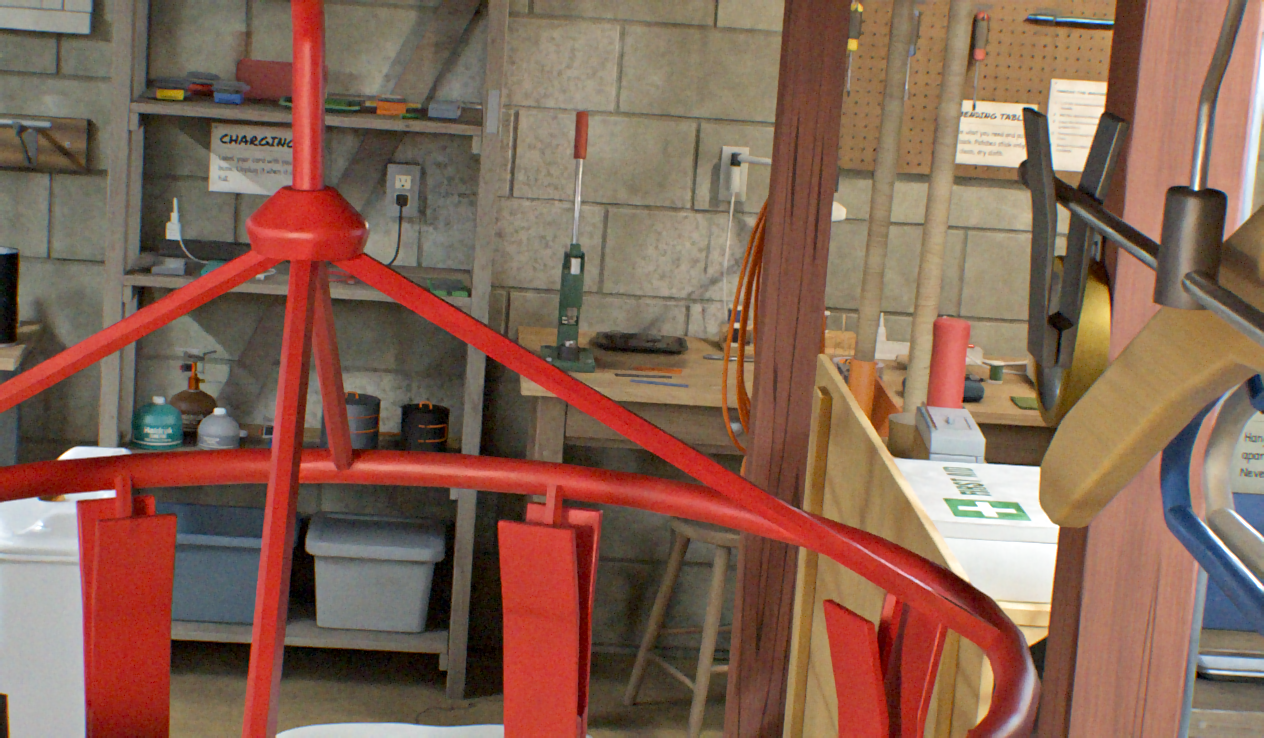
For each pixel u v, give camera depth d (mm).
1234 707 3692
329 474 789
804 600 3385
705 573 6460
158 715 785
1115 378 779
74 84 6160
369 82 6192
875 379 4413
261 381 6294
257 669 520
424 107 6119
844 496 3191
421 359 6325
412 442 6048
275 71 6013
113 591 768
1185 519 827
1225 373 687
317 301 653
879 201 4167
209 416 6050
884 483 2917
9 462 6221
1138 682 2133
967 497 2881
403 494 6386
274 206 610
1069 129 6263
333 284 5953
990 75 6231
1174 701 2138
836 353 6181
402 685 6162
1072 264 760
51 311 6259
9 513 4268
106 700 777
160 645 780
